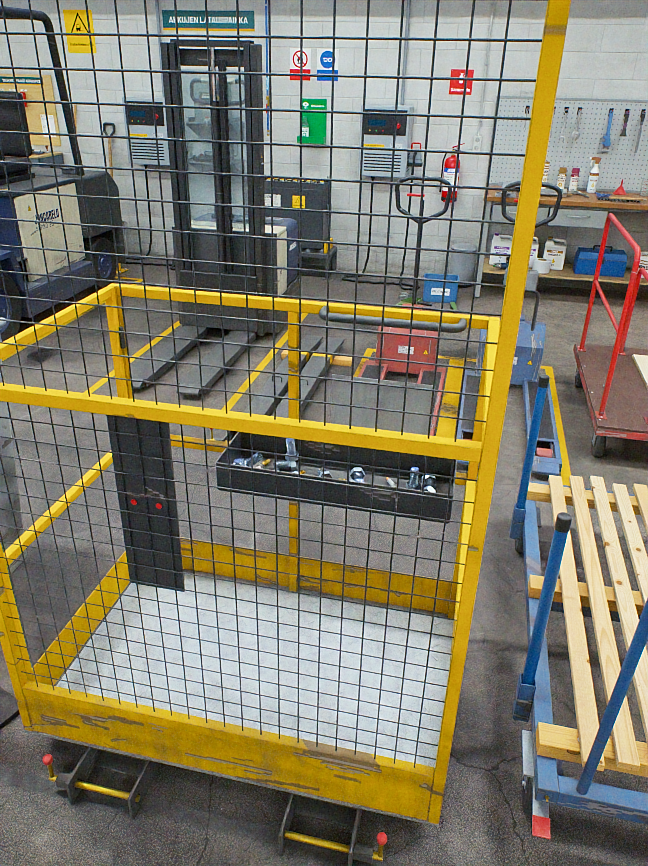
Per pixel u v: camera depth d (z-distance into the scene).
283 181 6.490
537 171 1.026
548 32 0.945
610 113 5.869
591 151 6.073
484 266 6.385
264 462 1.560
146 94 6.739
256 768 1.834
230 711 2.063
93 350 4.916
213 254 5.039
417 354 4.496
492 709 2.204
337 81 6.304
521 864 1.773
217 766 1.868
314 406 4.171
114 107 6.866
